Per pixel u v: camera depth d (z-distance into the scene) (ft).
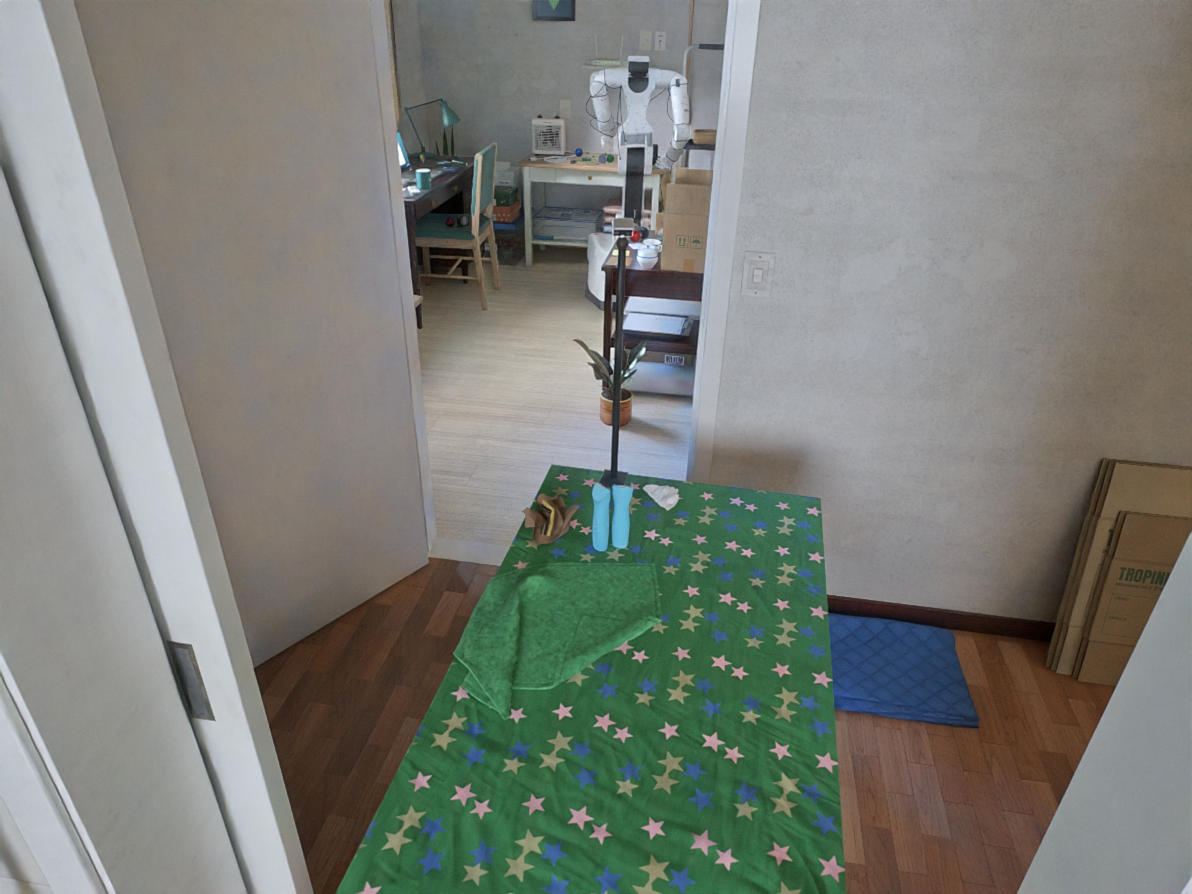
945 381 7.055
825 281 6.805
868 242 6.588
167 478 2.455
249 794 3.218
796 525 5.854
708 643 4.775
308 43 6.015
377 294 7.266
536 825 3.715
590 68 17.527
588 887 3.464
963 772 6.773
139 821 2.741
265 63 5.821
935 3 5.705
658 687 4.466
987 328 6.766
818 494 7.836
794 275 6.825
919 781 6.687
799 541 5.684
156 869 2.860
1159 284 6.364
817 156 6.333
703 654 4.695
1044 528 7.595
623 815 3.769
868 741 7.035
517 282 17.822
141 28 5.150
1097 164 6.027
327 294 6.864
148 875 2.819
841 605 8.386
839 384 7.239
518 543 5.599
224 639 2.788
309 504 7.468
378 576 8.493
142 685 2.684
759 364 7.276
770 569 5.401
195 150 5.650
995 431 7.203
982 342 6.831
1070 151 6.015
